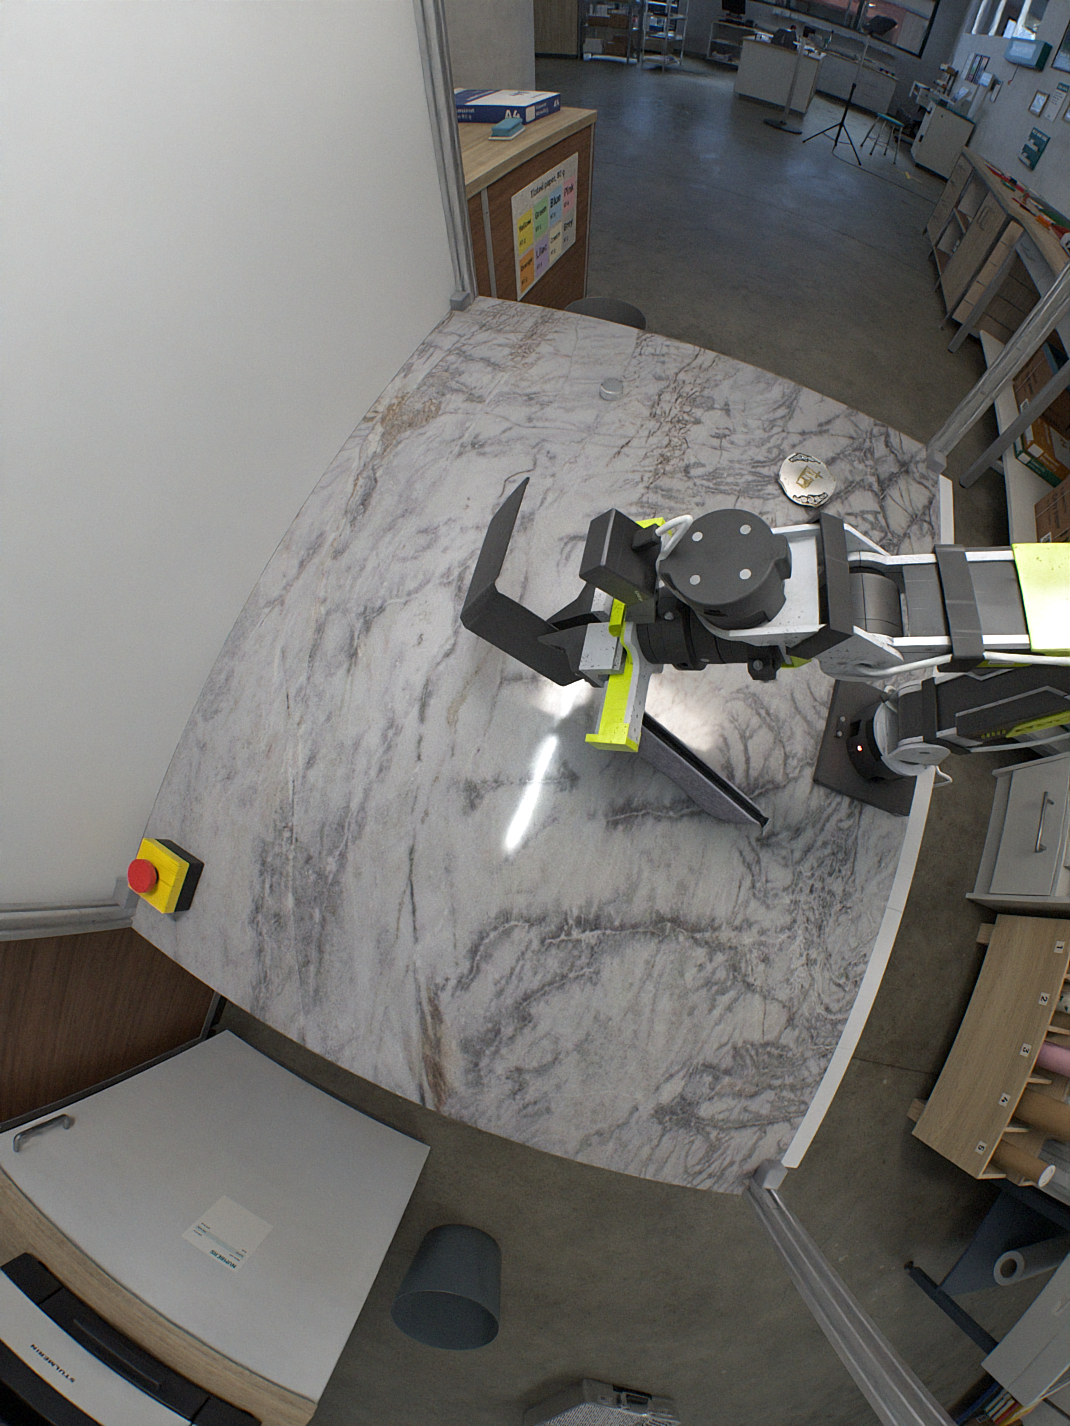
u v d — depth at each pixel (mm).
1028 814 1071
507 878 551
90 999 630
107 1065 682
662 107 2807
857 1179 993
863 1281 854
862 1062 1102
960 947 1169
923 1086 1062
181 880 511
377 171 438
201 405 427
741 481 676
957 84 2054
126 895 515
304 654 618
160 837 560
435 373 738
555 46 3489
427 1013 513
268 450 559
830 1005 503
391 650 618
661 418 706
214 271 344
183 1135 637
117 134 153
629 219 2025
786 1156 455
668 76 3383
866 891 536
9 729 329
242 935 532
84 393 290
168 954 522
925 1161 983
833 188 2345
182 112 185
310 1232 570
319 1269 491
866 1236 920
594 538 294
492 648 616
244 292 394
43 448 276
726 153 2428
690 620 335
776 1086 480
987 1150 681
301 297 472
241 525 572
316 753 587
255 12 139
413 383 733
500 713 597
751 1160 455
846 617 248
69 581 358
